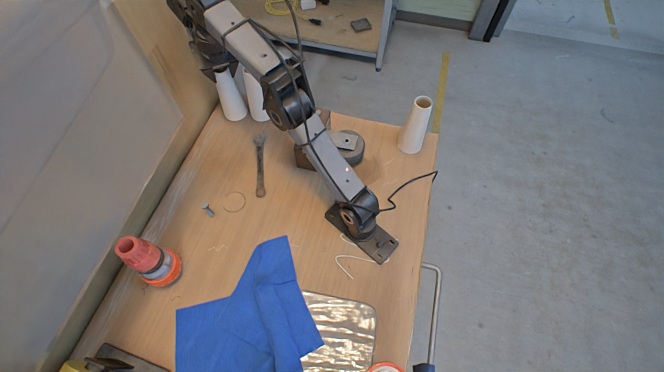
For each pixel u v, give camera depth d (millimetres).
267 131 1000
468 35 2528
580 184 1883
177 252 813
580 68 2354
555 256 1675
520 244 1706
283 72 614
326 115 909
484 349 1465
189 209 871
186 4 645
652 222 1768
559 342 1480
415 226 848
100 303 770
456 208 1807
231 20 619
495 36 2520
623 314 1538
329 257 808
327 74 2321
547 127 2088
